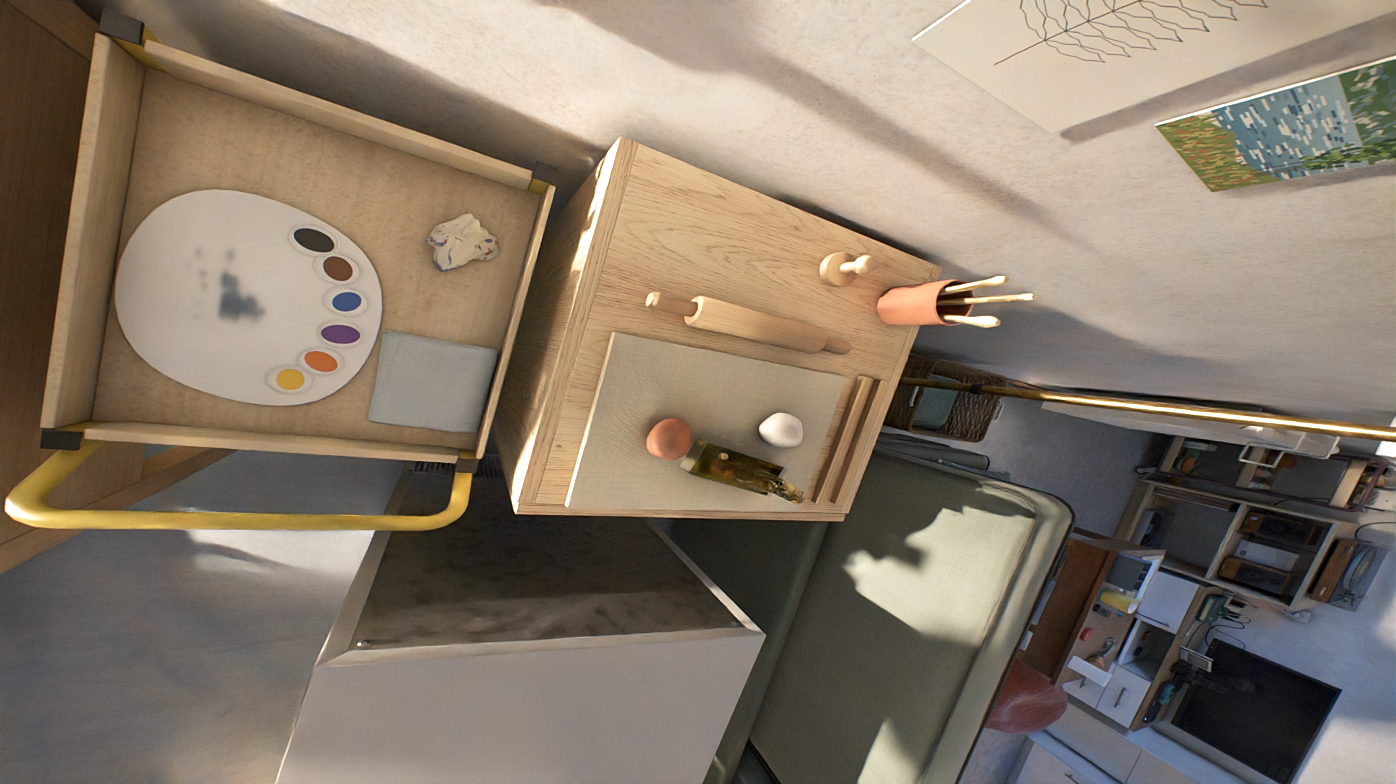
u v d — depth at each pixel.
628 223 0.449
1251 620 2.619
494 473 1.038
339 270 0.441
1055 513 0.683
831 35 0.284
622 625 0.543
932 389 1.622
